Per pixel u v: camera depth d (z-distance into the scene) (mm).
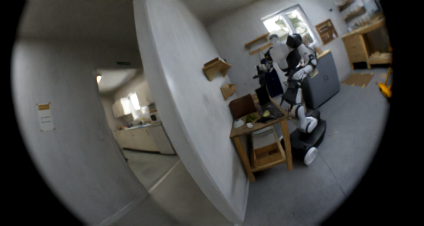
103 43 1328
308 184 295
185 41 897
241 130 873
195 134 466
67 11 436
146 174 1424
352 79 759
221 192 369
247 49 2081
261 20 1941
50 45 408
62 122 431
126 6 1024
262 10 1915
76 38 831
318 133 663
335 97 980
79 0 480
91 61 1083
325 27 1289
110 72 2323
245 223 253
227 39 2226
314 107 1230
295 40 713
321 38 1377
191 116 531
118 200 442
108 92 3604
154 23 541
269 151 895
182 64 684
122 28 1333
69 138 435
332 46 1255
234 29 2165
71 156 337
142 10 528
